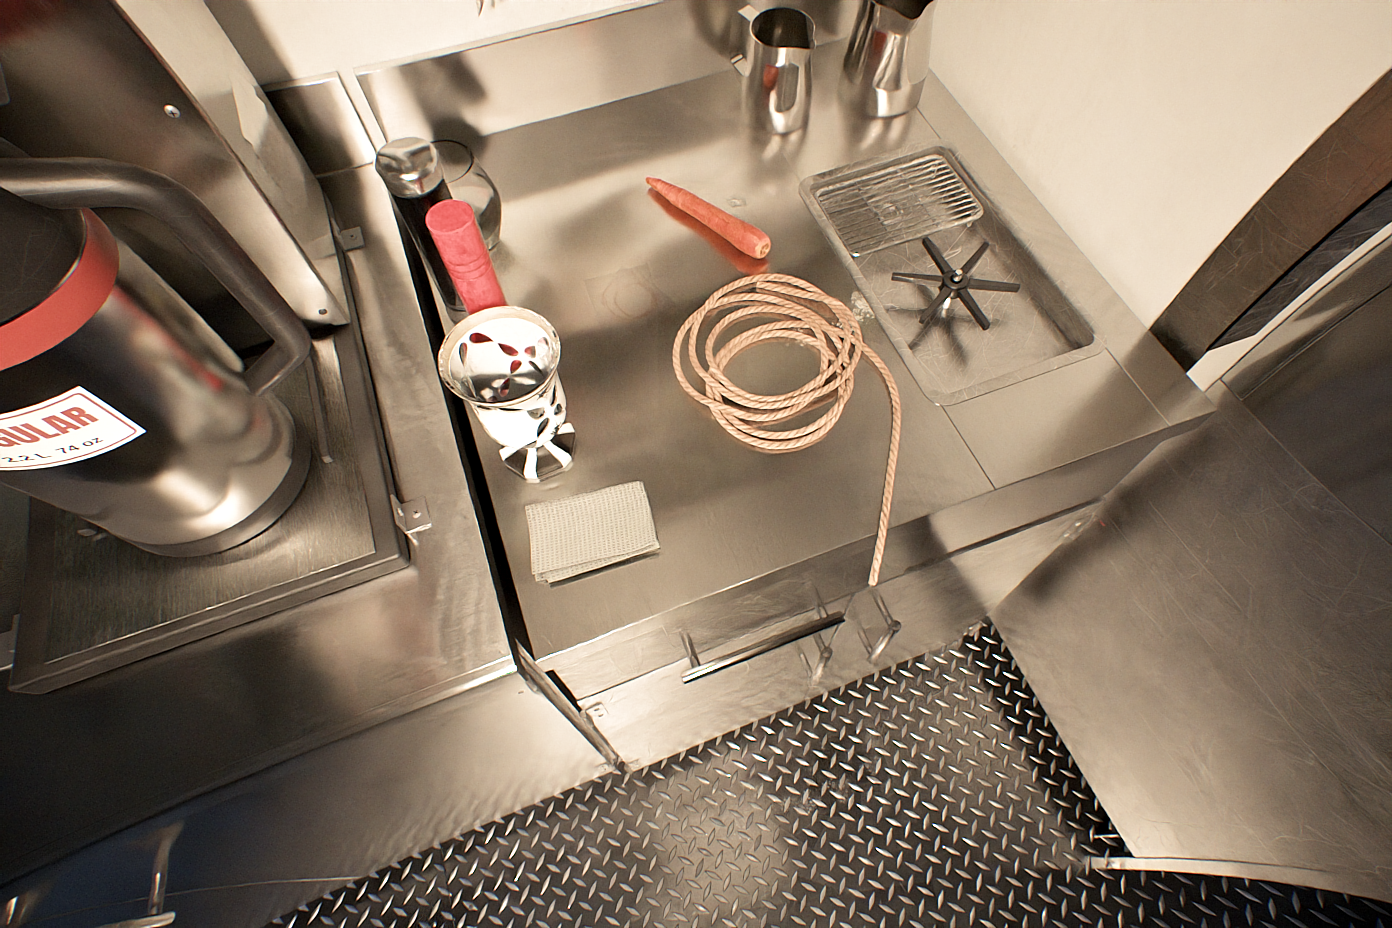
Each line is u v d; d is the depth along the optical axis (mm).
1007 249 814
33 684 584
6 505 676
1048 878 1320
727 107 905
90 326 448
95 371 459
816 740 1427
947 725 1436
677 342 735
